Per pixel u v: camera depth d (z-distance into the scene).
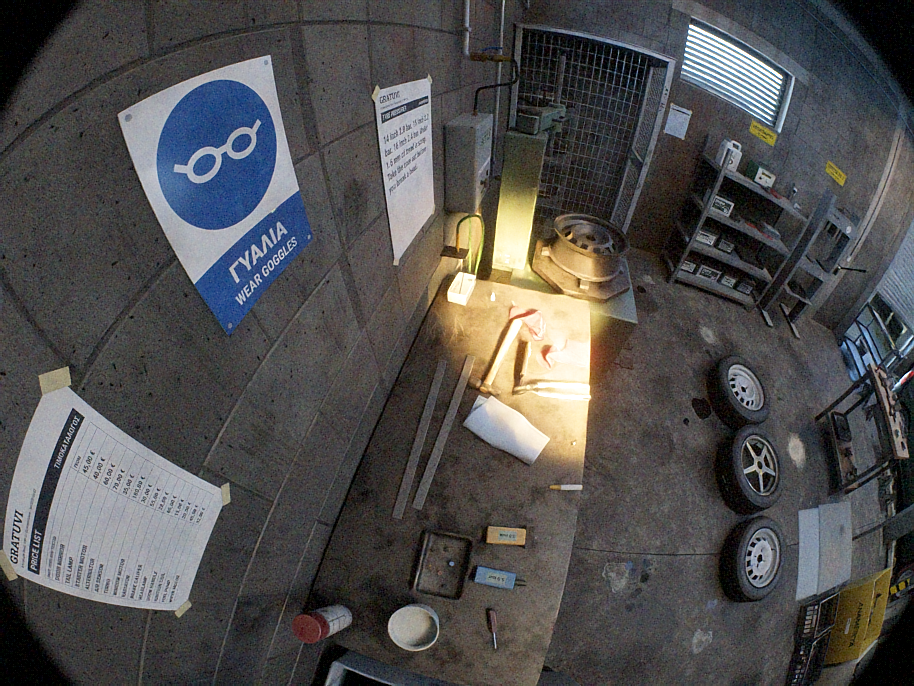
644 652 0.928
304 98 0.305
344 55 0.326
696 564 1.205
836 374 1.988
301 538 0.539
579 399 0.918
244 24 0.154
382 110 0.488
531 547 0.648
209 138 0.200
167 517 0.220
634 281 2.698
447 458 0.810
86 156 0.083
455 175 0.941
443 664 0.474
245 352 0.350
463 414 0.891
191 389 0.267
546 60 1.884
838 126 0.838
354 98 0.400
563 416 0.887
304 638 0.363
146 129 0.127
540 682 0.725
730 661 0.698
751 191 2.004
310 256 0.442
